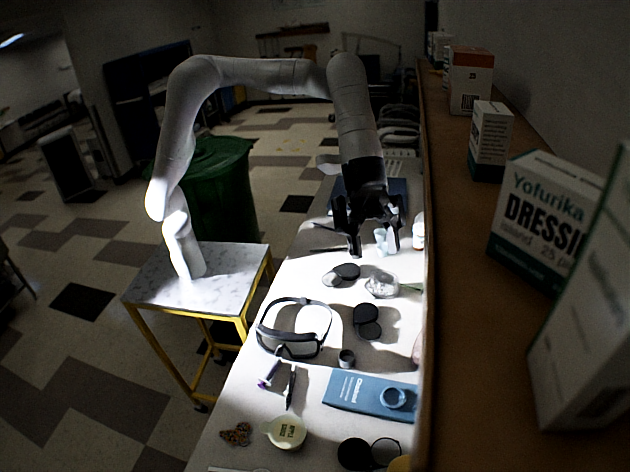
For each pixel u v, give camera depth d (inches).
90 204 145.29
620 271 4.59
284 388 29.33
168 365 51.36
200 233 81.59
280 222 114.27
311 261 42.87
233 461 24.14
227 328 80.44
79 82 125.37
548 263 9.54
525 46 22.92
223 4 199.06
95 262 107.63
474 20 42.23
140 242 114.17
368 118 21.78
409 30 183.02
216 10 202.74
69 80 323.38
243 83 25.50
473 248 12.37
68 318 86.86
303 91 23.62
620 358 4.53
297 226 111.38
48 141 133.65
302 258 43.50
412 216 48.35
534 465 6.06
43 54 281.27
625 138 11.00
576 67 14.90
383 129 124.94
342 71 21.21
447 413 7.59
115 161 151.42
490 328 9.41
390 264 40.88
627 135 10.83
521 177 9.42
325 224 48.91
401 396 26.76
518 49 24.76
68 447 55.91
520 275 10.79
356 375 28.98
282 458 24.15
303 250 44.76
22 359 74.92
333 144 164.36
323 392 28.64
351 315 35.35
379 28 187.30
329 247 44.70
